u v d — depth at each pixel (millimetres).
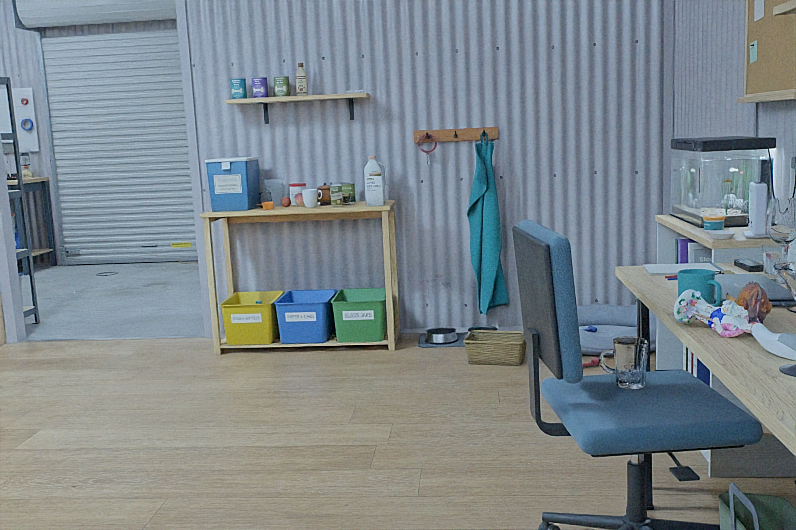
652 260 4720
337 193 4441
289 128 4771
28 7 7580
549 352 1993
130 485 2910
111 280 7293
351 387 3908
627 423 1977
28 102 8103
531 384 2145
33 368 4511
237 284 4956
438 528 2491
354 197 4675
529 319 2194
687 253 3258
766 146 2872
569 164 4672
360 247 4855
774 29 2948
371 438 3247
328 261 4869
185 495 2807
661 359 3489
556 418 3369
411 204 4784
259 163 4805
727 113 3599
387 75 4667
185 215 8146
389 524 2531
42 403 3888
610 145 4635
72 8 7554
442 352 4442
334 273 4892
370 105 4696
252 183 4587
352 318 4516
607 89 4585
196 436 3360
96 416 3666
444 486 2781
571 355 1924
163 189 8120
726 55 3572
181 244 8198
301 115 4753
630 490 2194
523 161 4680
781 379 1424
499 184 4722
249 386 4000
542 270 1938
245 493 2800
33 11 7589
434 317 4872
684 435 1942
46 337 5230
